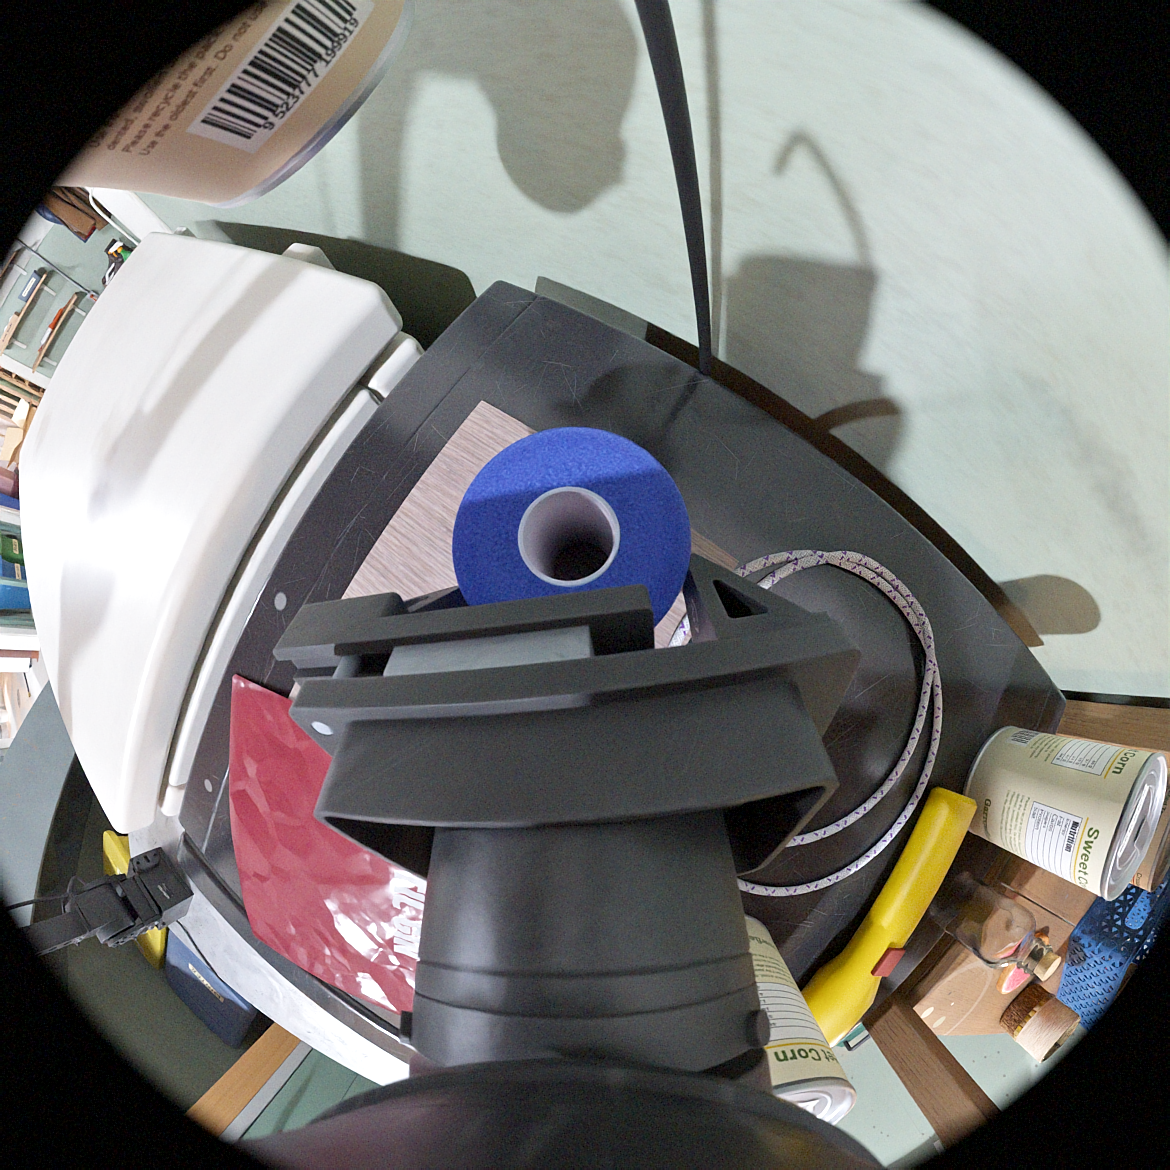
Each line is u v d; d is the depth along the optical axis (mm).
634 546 112
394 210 244
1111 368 59
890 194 83
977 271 83
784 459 189
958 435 158
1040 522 147
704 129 100
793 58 52
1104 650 148
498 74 98
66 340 925
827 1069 57
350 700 62
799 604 180
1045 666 224
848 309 147
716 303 200
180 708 227
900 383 162
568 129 126
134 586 189
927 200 74
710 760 50
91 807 889
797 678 59
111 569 193
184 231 303
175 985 501
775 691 57
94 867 674
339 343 213
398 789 51
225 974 283
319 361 209
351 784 52
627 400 196
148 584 188
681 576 112
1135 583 100
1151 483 66
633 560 111
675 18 52
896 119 53
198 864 176
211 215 355
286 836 171
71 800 772
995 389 119
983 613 174
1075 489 112
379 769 54
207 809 177
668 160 124
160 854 304
